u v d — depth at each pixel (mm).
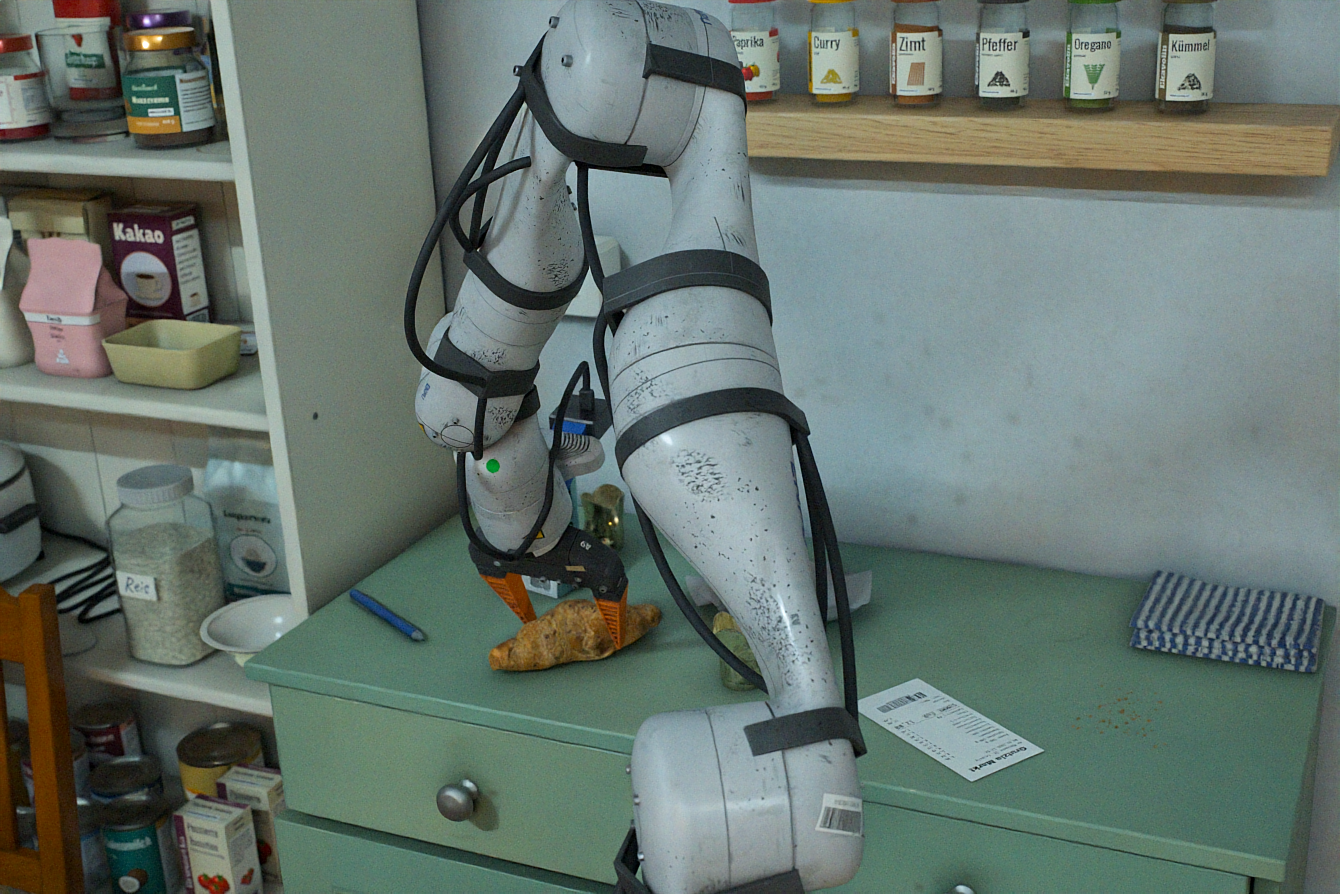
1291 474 1513
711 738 784
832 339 1656
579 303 1706
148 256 1841
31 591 1704
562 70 940
